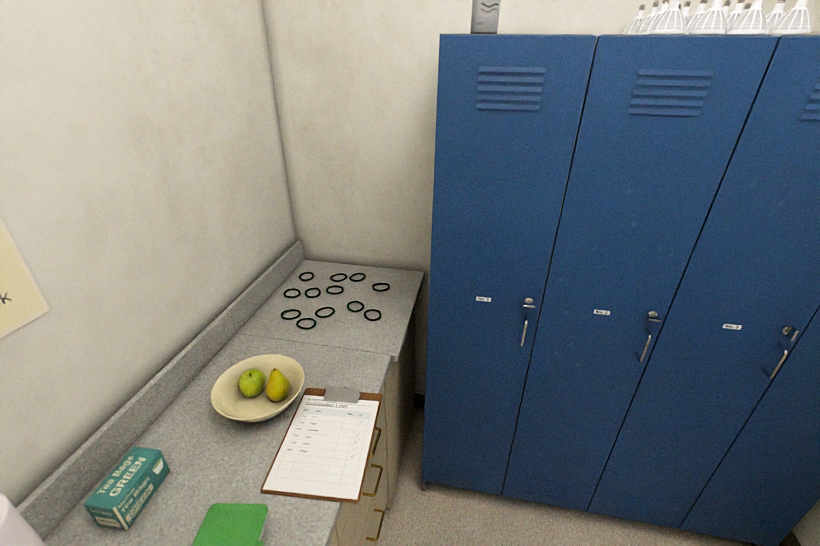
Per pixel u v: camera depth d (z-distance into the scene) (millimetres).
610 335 1207
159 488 885
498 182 1047
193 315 1212
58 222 795
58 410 834
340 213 1736
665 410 1306
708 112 883
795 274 1016
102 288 904
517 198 1058
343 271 1764
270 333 1373
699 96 869
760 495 1408
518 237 1111
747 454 1329
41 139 749
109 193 897
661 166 954
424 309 1901
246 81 1352
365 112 1506
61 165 790
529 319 1235
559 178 1012
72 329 846
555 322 1222
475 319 1274
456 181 1067
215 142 1229
